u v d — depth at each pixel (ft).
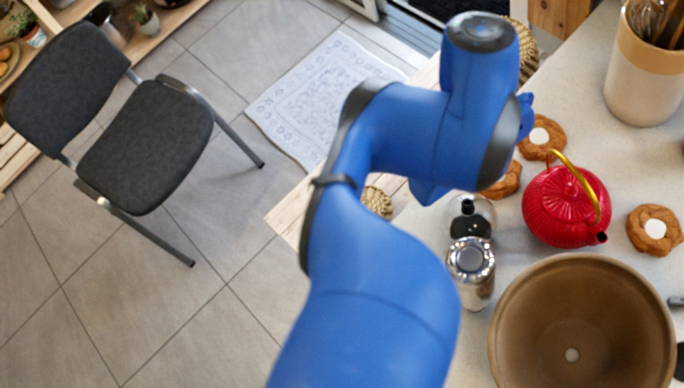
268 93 7.988
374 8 7.932
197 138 6.039
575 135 3.391
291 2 8.877
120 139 6.213
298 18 8.650
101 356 6.640
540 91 3.605
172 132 6.066
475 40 1.644
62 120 6.003
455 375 2.890
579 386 2.674
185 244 7.138
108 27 8.698
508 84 1.710
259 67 8.333
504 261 3.127
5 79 7.466
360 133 1.663
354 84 7.703
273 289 6.542
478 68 1.637
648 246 2.898
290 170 7.294
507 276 3.081
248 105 8.016
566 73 3.623
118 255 7.315
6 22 7.612
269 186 7.254
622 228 3.040
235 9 9.141
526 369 2.715
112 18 8.717
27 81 5.534
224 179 7.484
